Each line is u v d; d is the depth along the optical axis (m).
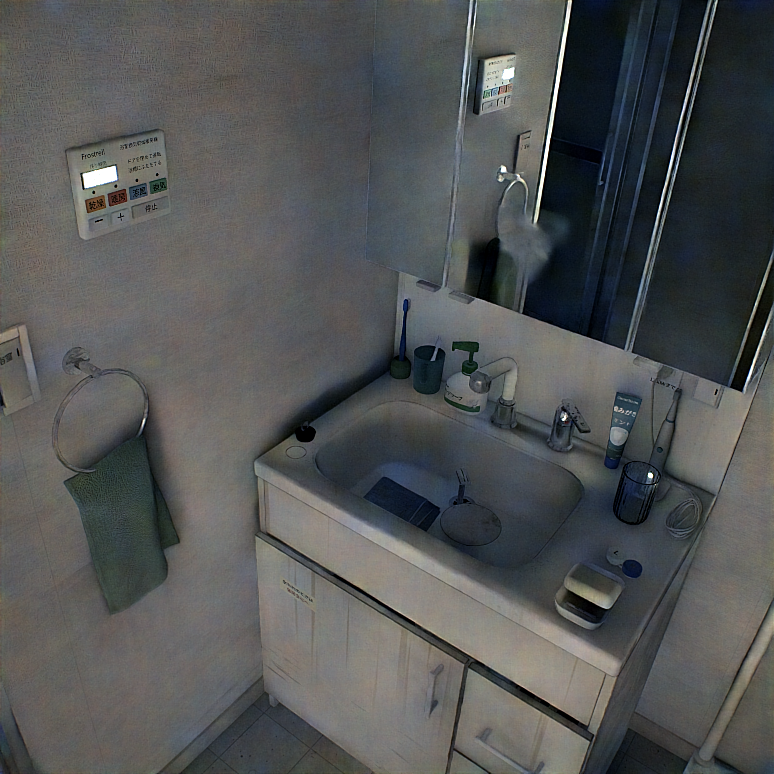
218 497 1.492
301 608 1.573
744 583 1.529
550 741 1.269
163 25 1.018
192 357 1.295
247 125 1.208
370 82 1.417
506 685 1.292
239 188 1.243
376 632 1.444
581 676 1.185
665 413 1.441
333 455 1.554
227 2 1.089
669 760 1.813
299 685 1.718
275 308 1.429
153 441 1.290
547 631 1.176
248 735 1.817
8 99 0.885
